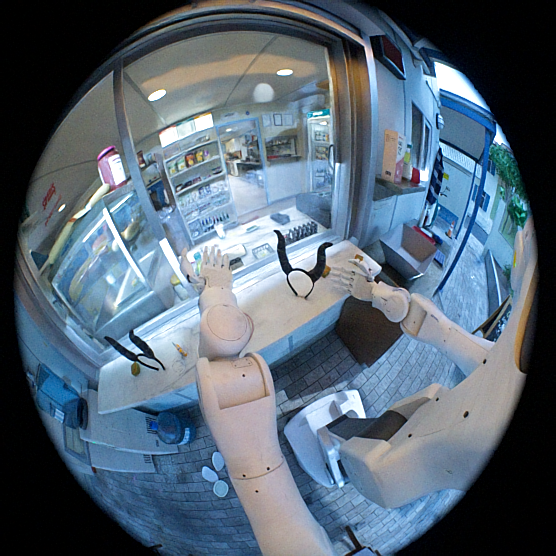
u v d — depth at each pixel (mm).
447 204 2609
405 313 306
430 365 970
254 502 74
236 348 191
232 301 244
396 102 323
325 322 1278
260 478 95
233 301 247
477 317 934
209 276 301
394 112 368
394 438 128
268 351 1068
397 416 206
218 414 127
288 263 483
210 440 928
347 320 1225
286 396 1171
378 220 826
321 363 1316
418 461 54
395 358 1166
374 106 276
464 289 1330
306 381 1233
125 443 353
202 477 668
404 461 70
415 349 1145
